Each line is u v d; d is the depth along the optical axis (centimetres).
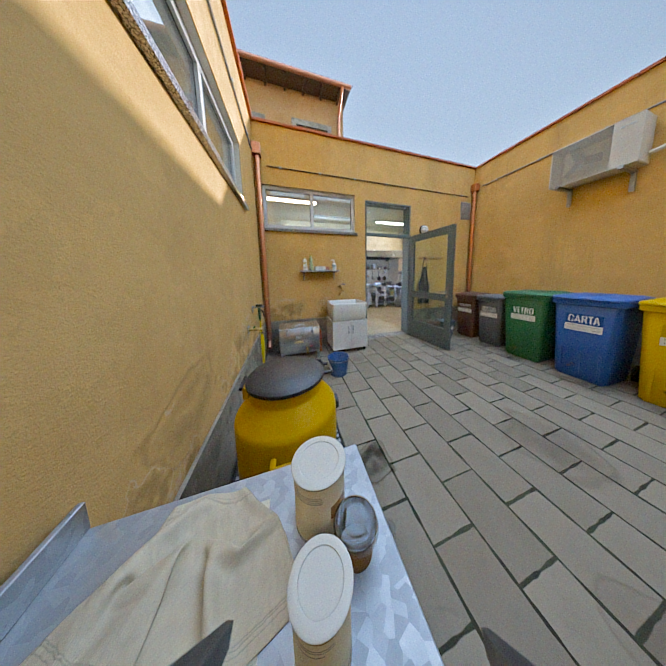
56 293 35.7
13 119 31.2
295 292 330.0
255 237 271.8
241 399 148.3
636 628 68.6
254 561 30.8
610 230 252.9
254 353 209.0
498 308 320.6
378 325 485.8
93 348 41.8
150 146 63.7
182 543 33.0
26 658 22.9
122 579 27.9
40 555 28.5
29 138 33.1
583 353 221.7
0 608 24.5
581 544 89.9
